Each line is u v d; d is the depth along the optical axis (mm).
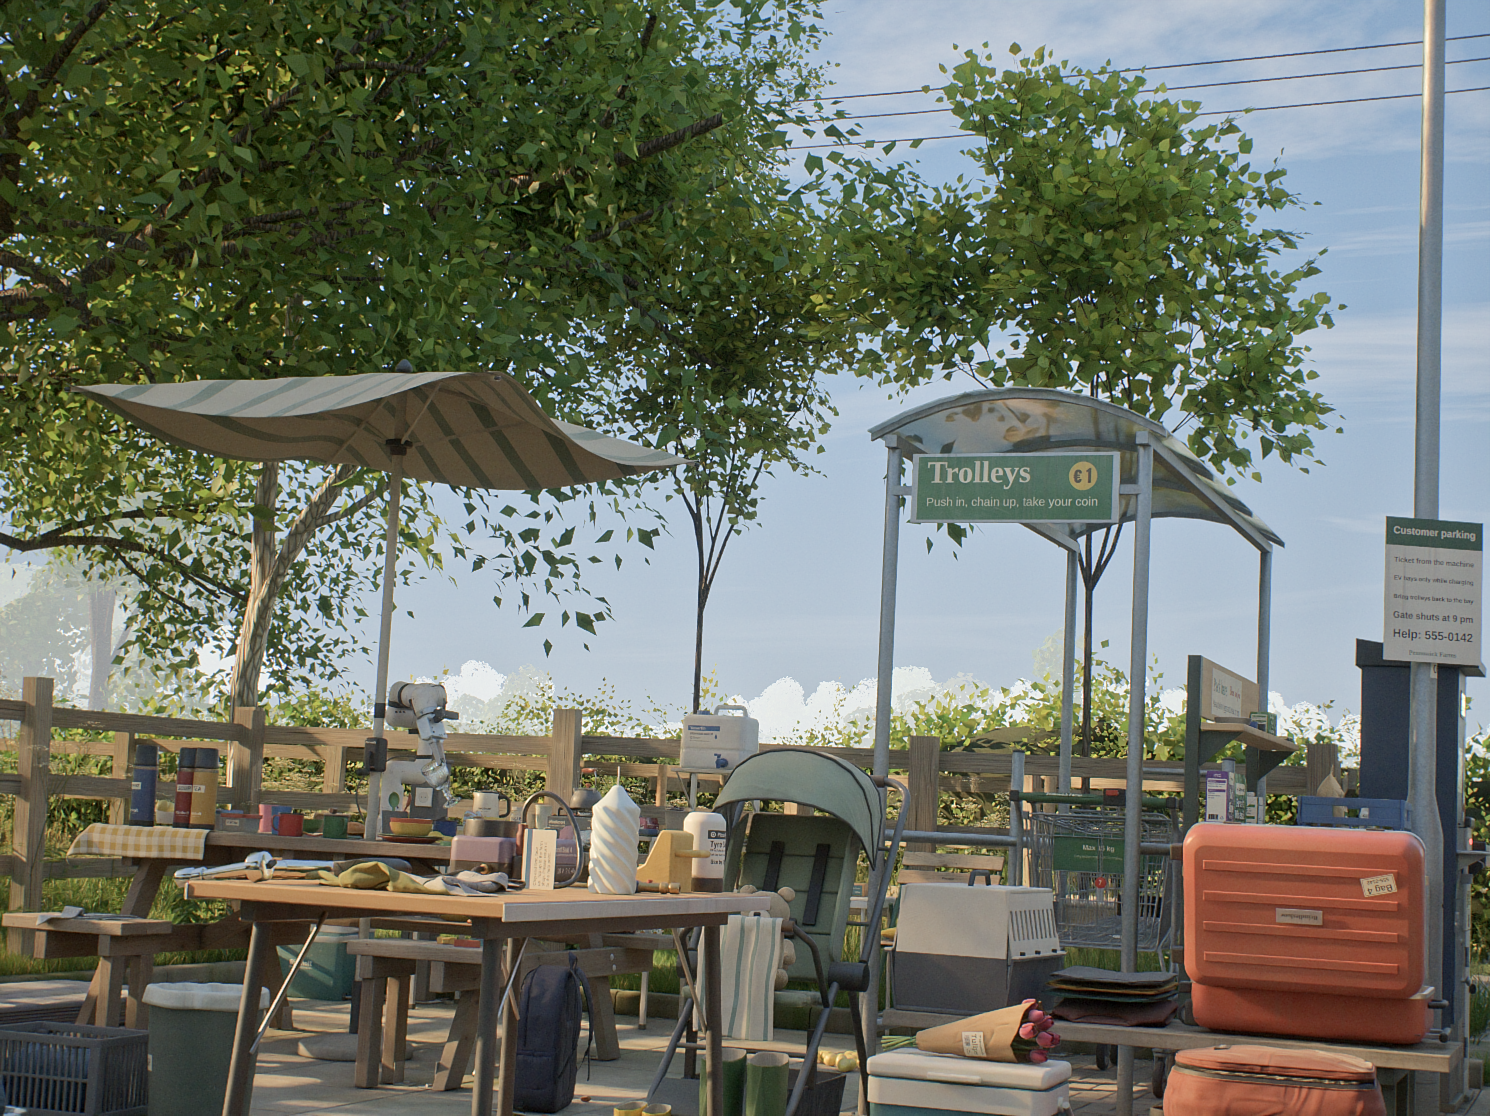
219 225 10156
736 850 5705
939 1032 5061
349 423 8724
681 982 9874
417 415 7947
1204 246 11186
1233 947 5067
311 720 22561
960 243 11208
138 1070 6151
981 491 7060
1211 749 6682
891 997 9865
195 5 11573
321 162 13167
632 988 10401
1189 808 6666
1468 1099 8306
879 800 5725
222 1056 5905
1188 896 5092
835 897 5620
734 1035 5269
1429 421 7956
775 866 5705
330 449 9040
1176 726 19521
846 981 5423
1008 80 10739
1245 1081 4605
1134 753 6792
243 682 14011
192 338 10828
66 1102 5994
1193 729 6692
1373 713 8198
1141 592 6848
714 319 11346
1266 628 9176
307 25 12270
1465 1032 8386
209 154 12913
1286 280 11887
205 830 7780
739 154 14286
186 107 12302
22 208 13716
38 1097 6041
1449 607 7863
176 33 10552
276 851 8613
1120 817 8136
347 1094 6856
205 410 7601
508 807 10178
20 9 10725
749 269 13457
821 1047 9106
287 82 12522
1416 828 7770
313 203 12758
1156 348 10864
